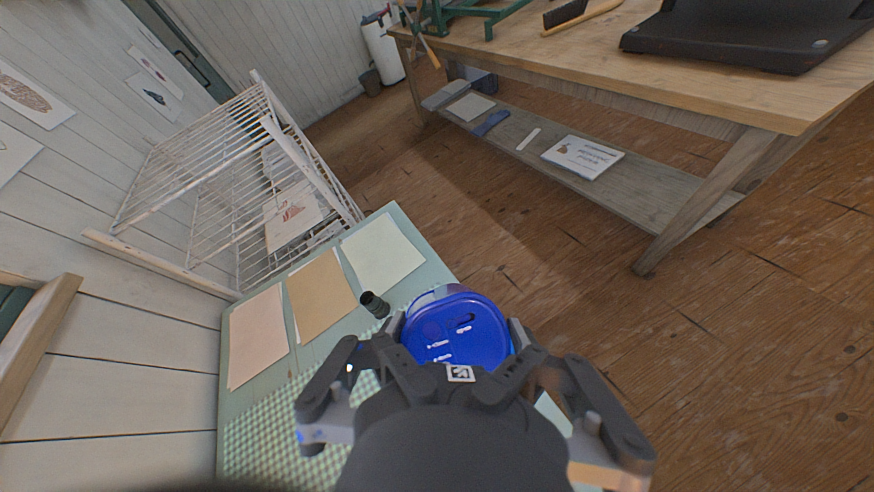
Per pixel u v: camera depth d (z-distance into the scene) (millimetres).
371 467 60
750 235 1027
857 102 1178
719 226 1081
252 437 451
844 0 521
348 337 151
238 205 1025
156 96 1055
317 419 103
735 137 586
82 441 339
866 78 467
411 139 2257
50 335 346
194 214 769
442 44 1279
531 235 1348
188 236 741
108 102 778
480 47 1084
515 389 105
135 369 438
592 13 903
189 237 742
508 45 1010
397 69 2902
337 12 2644
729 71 579
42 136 535
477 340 171
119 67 945
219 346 613
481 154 1838
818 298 863
